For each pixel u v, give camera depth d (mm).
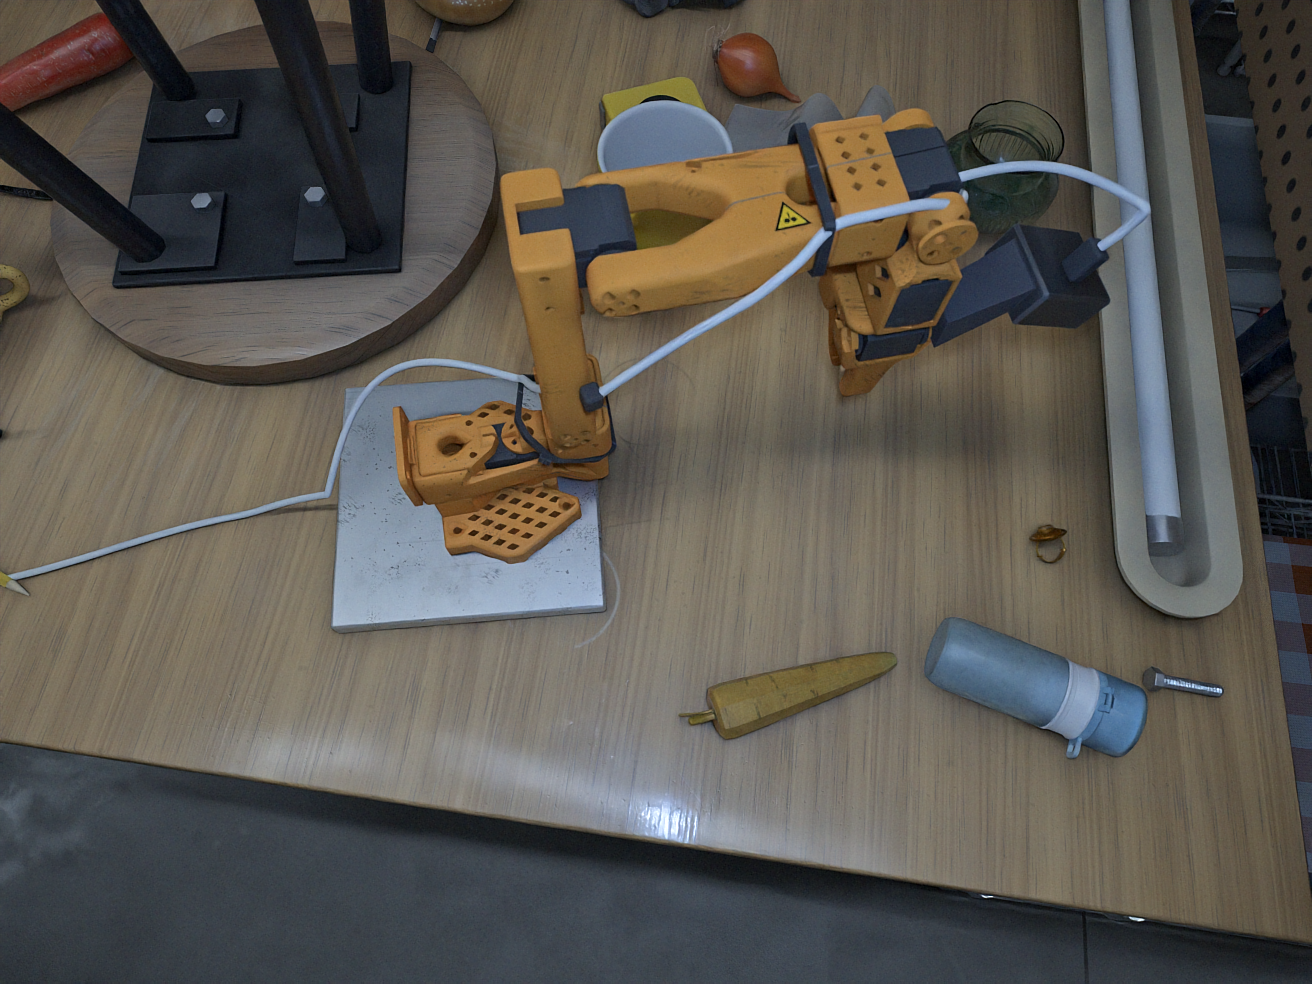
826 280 435
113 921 1290
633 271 336
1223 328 628
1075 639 541
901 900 1298
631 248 346
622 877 1311
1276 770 511
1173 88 678
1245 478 583
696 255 339
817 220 345
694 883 1308
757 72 680
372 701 527
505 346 624
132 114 662
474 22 733
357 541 551
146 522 572
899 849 495
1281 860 492
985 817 501
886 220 341
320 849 1327
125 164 643
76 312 636
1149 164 672
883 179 342
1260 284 1046
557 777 510
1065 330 628
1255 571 557
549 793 507
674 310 635
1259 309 1021
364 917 1291
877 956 1270
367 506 560
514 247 333
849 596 552
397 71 670
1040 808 503
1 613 549
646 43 739
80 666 536
